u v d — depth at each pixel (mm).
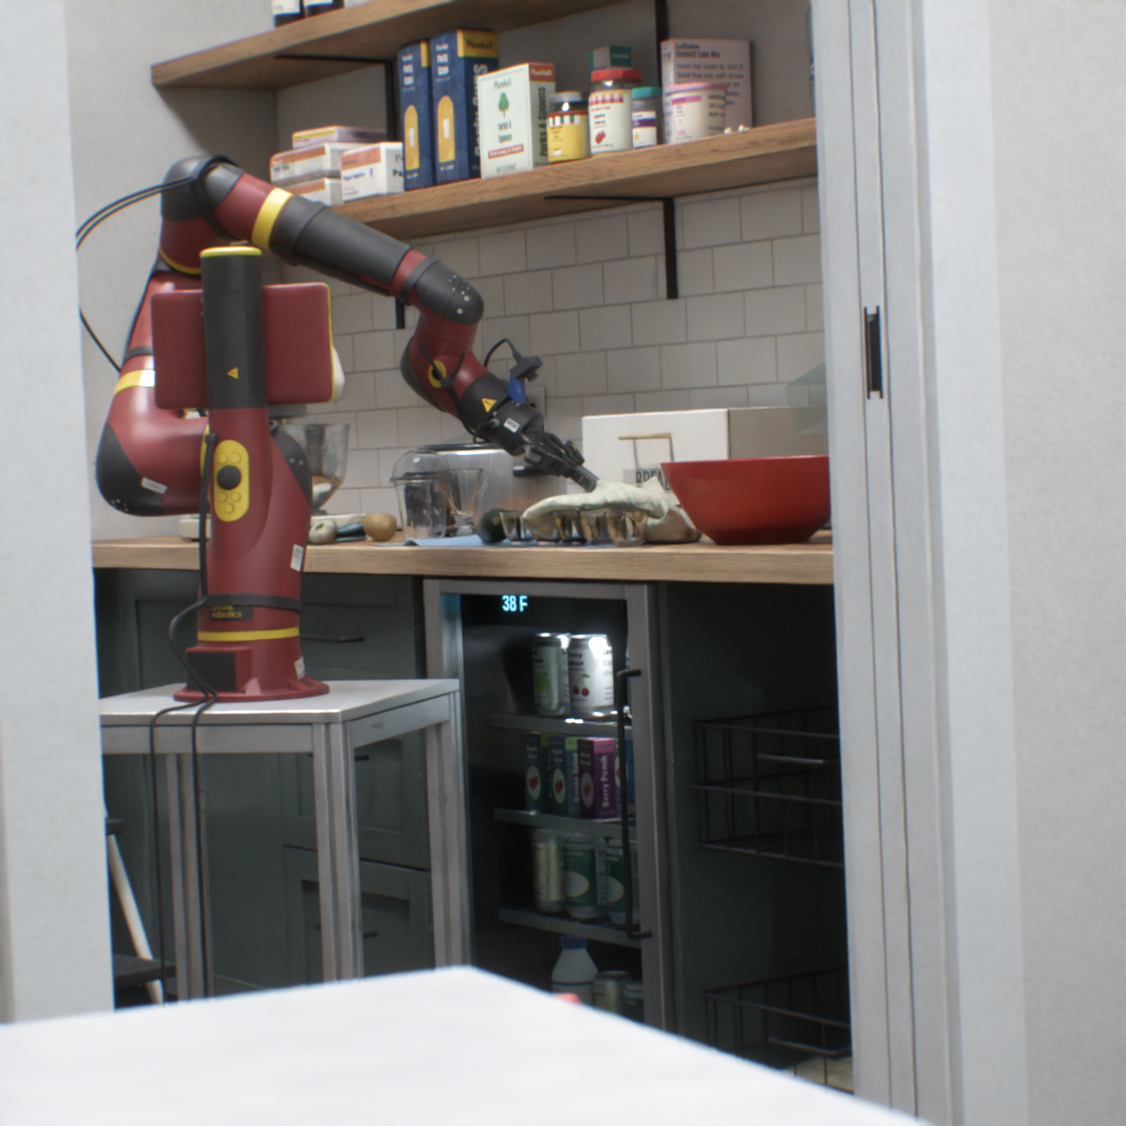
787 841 3862
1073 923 3163
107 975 2481
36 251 2436
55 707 2450
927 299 3020
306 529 3905
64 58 2449
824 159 3142
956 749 3035
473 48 4805
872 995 3149
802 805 4016
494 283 5174
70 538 2457
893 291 3054
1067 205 3147
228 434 3854
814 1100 887
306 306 3878
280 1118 893
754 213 4556
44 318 2441
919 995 3086
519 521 4183
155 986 4750
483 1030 1015
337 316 5633
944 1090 3062
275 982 4796
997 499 3065
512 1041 994
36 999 2443
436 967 4045
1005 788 3076
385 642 4456
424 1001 1073
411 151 4946
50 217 2443
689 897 3905
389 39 5138
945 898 3052
